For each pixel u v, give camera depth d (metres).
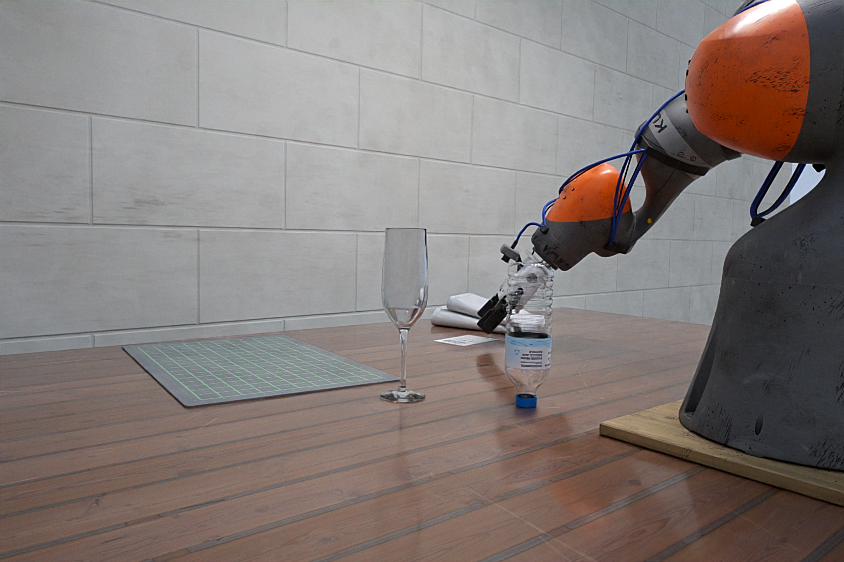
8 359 0.992
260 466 0.564
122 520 0.453
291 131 1.450
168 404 0.757
